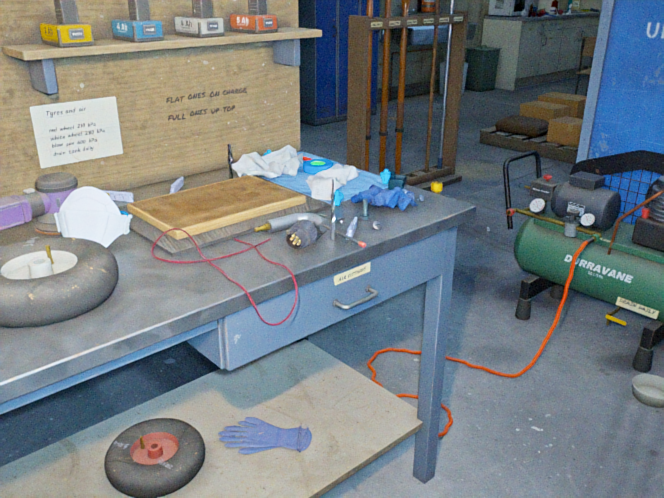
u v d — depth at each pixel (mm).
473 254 3513
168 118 1717
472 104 7492
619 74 2780
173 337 1126
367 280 1424
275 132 1977
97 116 1585
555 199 2649
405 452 2064
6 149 1467
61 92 1511
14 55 1345
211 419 1868
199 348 1279
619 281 2484
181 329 1088
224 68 1786
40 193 1392
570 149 5152
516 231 3826
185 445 1655
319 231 1432
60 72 1495
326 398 1961
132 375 2453
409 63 7703
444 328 1734
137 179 1712
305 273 1251
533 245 2742
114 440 1678
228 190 1605
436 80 8138
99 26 1523
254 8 1676
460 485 1932
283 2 1851
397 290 1512
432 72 4353
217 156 1861
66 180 1402
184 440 1673
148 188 1712
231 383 2031
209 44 1576
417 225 1468
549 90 8394
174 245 1337
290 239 1329
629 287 2459
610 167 2656
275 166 1792
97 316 1077
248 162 1826
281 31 1748
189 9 1663
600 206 2512
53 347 988
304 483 1635
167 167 1762
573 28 8875
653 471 1989
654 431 2162
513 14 8131
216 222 1413
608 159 2653
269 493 1604
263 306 1232
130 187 1705
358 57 3827
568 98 5889
